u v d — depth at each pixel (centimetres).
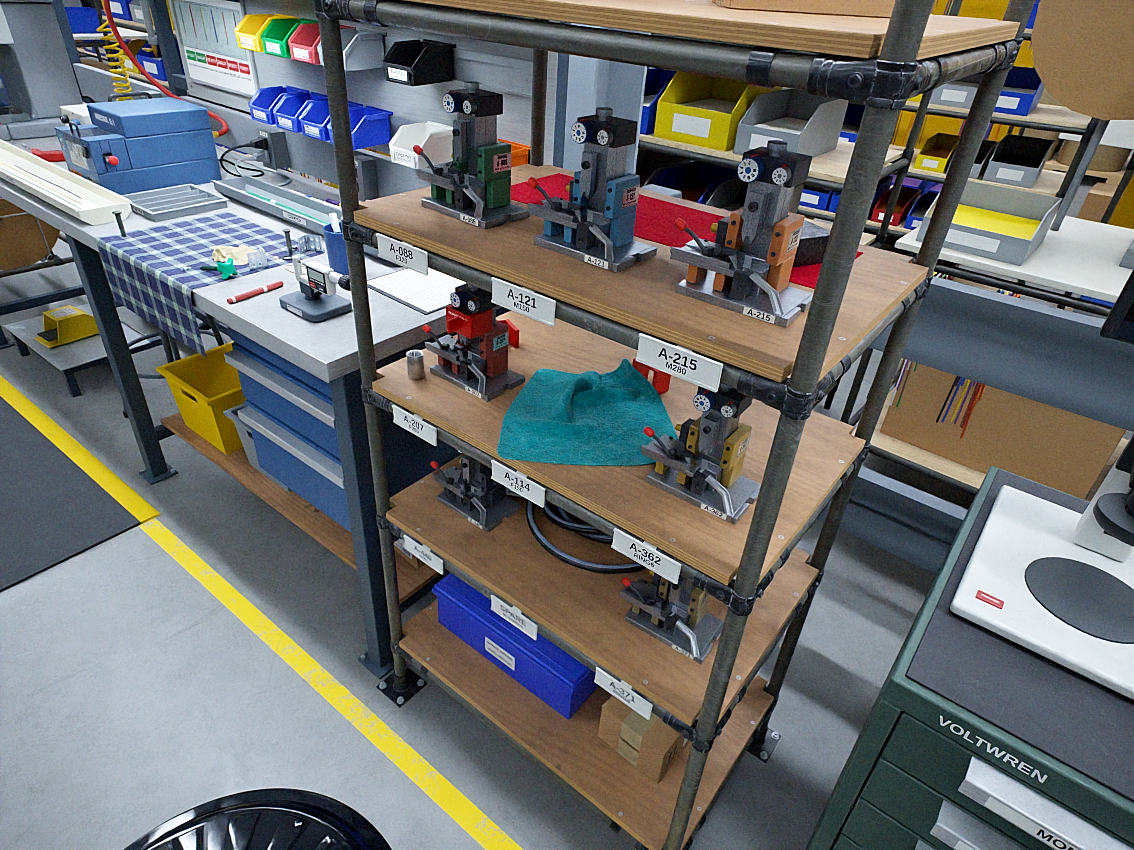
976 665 82.3
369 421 132.3
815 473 111.3
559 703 150.5
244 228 184.8
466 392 125.7
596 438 115.5
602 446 113.7
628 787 139.6
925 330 155.1
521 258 97.0
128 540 215.0
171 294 157.4
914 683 80.2
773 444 78.9
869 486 177.2
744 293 85.4
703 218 117.1
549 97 152.4
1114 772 72.3
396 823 150.2
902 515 175.9
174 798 152.3
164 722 166.5
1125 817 70.1
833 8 79.1
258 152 218.2
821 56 60.5
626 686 115.2
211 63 225.1
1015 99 326.8
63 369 269.5
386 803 153.6
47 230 337.5
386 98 183.7
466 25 81.6
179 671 178.1
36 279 366.8
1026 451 219.0
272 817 100.0
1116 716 77.9
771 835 152.7
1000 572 92.3
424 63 158.0
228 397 212.0
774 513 83.0
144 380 291.4
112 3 439.6
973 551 96.6
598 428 117.8
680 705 110.2
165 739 163.1
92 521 219.6
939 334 153.7
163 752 160.5
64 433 256.9
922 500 171.2
